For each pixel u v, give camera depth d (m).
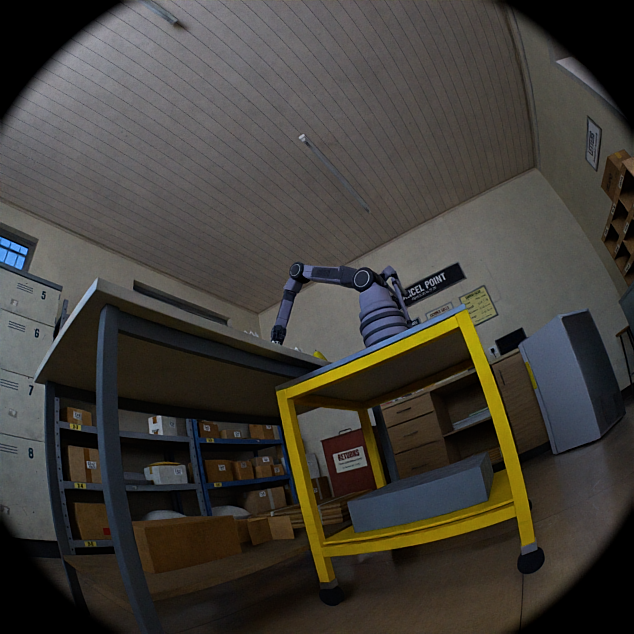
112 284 0.578
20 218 2.054
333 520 1.088
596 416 1.380
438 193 3.429
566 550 0.468
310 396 1.078
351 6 1.471
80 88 1.460
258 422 1.656
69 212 2.405
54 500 0.648
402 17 1.563
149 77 1.643
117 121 1.858
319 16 1.530
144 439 2.296
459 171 3.148
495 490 0.738
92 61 1.319
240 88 1.968
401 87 2.172
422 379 1.300
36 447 1.349
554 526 0.654
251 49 1.691
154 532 0.598
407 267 3.840
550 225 2.934
